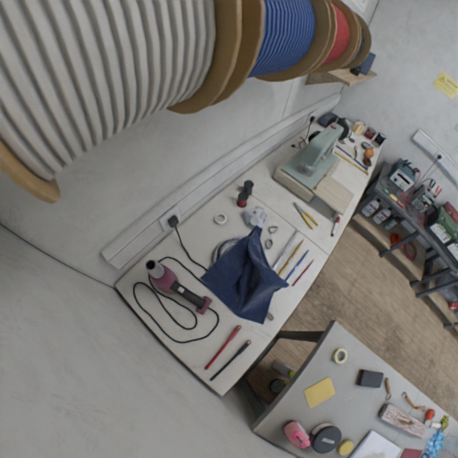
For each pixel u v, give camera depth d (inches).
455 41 15.44
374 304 59.65
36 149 3.38
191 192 26.95
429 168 46.22
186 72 5.56
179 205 26.69
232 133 27.59
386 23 25.78
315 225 36.41
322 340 24.02
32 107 2.51
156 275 21.63
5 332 4.58
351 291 61.47
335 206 34.88
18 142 2.75
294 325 55.29
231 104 22.55
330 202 35.19
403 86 37.45
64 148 4.39
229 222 34.95
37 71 2.05
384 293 61.80
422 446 12.96
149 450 6.05
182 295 26.24
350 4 18.54
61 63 2.38
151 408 10.18
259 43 5.44
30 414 2.90
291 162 39.15
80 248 18.17
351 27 10.14
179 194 26.03
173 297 28.23
